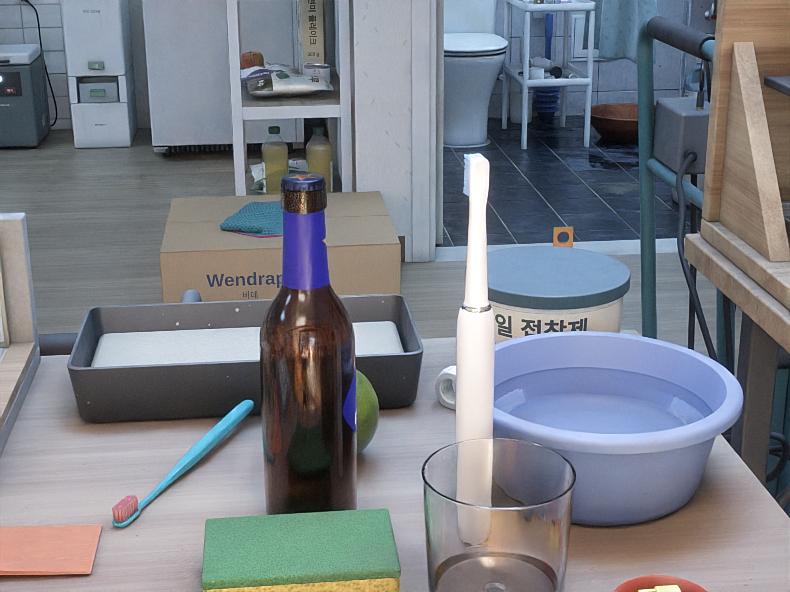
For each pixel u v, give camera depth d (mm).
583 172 4768
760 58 1076
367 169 3615
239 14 4126
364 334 1049
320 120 5606
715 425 774
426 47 3509
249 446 917
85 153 5127
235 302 1070
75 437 933
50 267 3683
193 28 4810
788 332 929
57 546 776
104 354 1010
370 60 3515
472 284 732
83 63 5098
